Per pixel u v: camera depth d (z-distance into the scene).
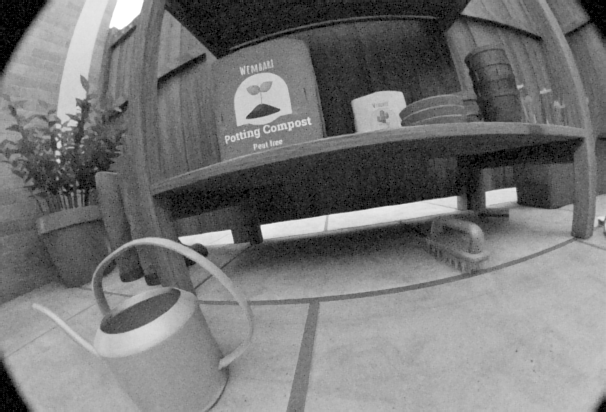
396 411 0.102
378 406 0.110
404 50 0.601
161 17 0.239
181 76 0.720
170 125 0.762
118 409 0.088
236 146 0.427
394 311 0.225
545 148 0.273
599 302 0.076
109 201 0.412
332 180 0.735
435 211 0.742
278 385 0.146
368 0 0.423
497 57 0.226
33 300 0.265
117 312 0.131
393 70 0.620
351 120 0.678
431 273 0.291
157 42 0.250
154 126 0.278
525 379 0.076
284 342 0.206
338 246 0.534
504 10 0.438
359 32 0.601
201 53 0.651
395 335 0.185
